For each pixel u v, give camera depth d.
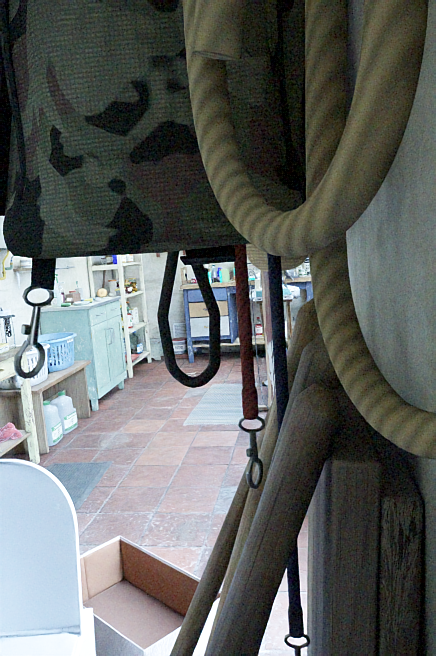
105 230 0.313
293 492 0.296
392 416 0.111
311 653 0.672
